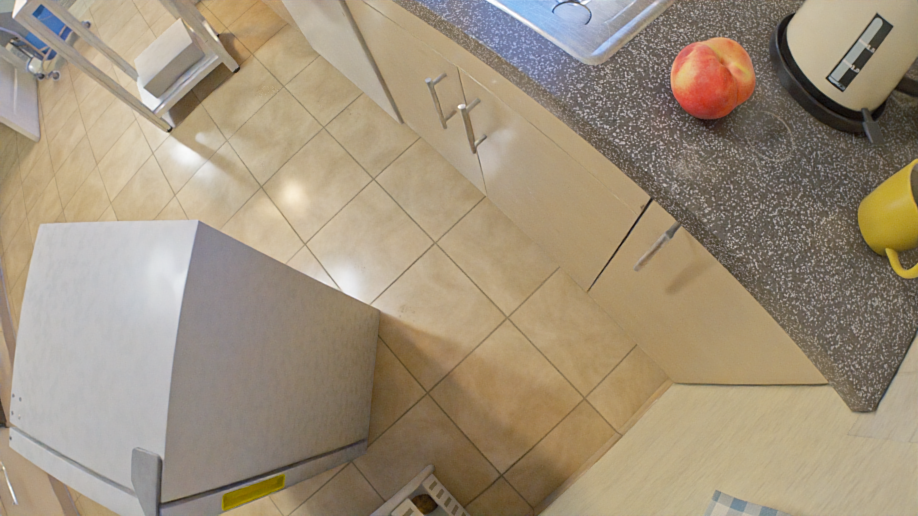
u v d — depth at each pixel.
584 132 0.471
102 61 2.085
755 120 0.416
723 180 0.407
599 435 1.182
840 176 0.383
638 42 0.462
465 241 1.388
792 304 0.366
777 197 0.393
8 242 1.895
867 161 0.379
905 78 0.325
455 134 1.042
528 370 1.262
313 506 1.264
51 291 0.596
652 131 0.433
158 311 0.538
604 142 0.452
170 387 0.509
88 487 0.496
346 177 1.519
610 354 1.232
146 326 0.536
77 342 0.557
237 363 0.661
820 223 0.377
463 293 1.350
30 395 0.557
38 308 0.595
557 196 0.812
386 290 1.394
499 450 1.220
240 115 1.694
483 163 1.043
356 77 1.369
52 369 0.558
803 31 0.362
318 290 0.945
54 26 1.997
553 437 1.204
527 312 1.303
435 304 1.356
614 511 0.730
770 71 0.426
